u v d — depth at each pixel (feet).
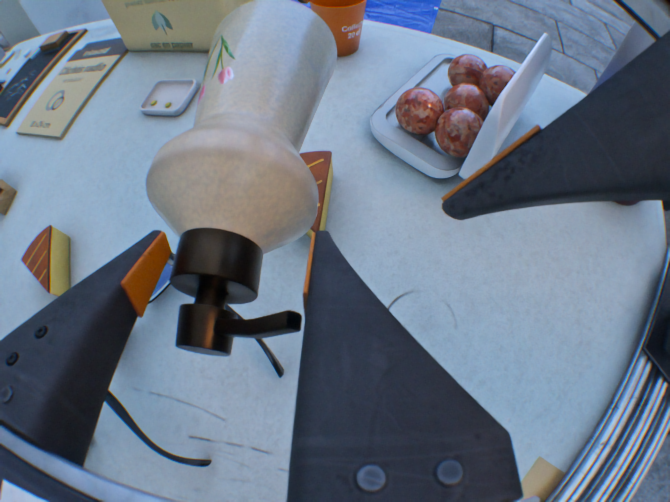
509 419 0.803
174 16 1.168
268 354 0.811
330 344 0.198
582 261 0.958
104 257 1.016
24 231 1.077
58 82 1.426
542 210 1.027
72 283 0.984
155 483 0.751
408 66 1.277
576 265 0.954
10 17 2.003
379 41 1.346
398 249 0.994
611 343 0.852
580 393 0.807
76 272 0.999
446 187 1.064
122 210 1.079
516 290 0.936
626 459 0.646
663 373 0.714
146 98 1.233
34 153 1.246
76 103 1.310
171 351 0.902
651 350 0.747
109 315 0.225
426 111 0.946
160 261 0.310
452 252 0.986
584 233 0.993
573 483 0.649
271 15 0.430
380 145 1.128
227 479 0.768
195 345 0.294
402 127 1.042
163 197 0.334
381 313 0.222
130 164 1.152
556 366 0.846
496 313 0.915
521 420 0.799
